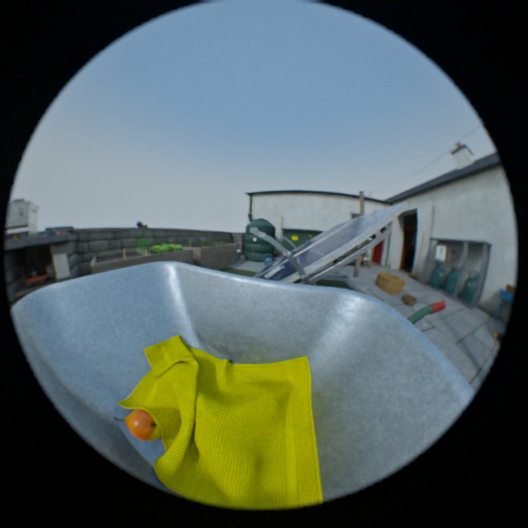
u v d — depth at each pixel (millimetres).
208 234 2848
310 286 274
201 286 347
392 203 2284
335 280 1774
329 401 89
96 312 99
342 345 173
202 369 195
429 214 925
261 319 270
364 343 136
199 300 332
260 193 3838
